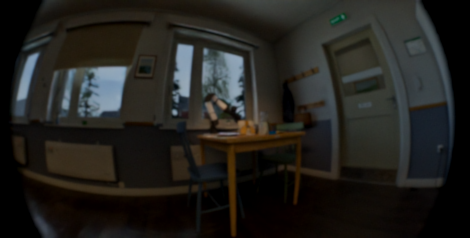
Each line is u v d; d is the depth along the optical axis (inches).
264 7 59.11
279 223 30.09
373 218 15.18
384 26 21.08
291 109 80.76
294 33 75.68
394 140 26.41
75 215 13.33
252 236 25.93
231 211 27.15
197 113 67.72
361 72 41.77
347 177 47.09
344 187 40.34
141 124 48.42
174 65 63.71
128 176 42.70
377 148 34.63
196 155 55.69
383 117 32.62
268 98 85.12
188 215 35.94
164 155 52.30
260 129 35.88
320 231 21.50
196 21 60.73
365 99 41.15
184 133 31.15
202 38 70.20
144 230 23.30
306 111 71.43
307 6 51.60
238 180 67.92
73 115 33.55
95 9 30.00
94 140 36.30
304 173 70.67
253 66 82.74
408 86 17.98
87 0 20.45
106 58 39.20
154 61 52.75
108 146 37.80
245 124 47.74
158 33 54.10
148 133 49.93
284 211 36.20
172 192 51.01
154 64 52.34
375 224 12.71
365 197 26.53
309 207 34.91
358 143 44.63
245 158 67.52
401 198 12.68
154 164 49.55
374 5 20.55
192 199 48.11
